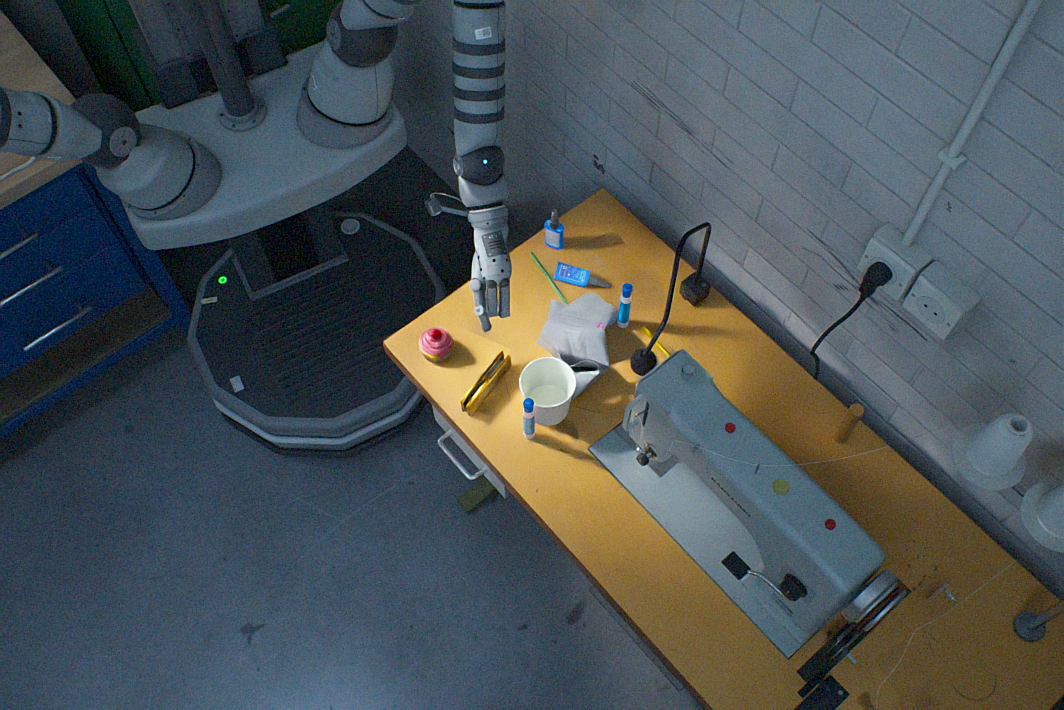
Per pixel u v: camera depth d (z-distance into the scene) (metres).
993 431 1.452
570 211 2.131
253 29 1.979
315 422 2.467
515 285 2.049
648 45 1.876
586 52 2.056
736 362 1.961
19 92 1.624
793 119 1.680
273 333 2.579
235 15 1.935
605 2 1.903
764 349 1.973
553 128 2.359
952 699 1.669
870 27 1.435
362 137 1.958
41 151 1.654
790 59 1.601
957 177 1.472
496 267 1.683
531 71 2.282
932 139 1.467
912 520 1.810
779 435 1.890
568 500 1.838
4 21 2.272
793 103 1.656
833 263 1.824
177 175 1.846
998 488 1.503
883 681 1.684
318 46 2.092
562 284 2.049
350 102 1.904
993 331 1.603
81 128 1.675
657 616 1.739
